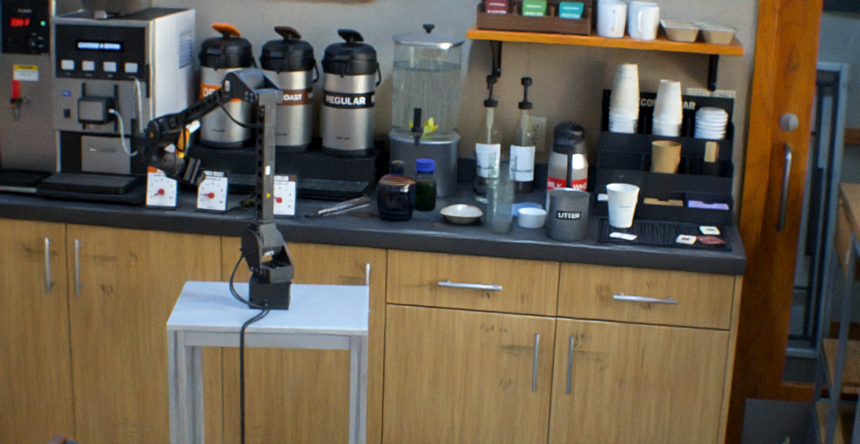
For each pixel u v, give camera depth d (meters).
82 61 3.759
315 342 3.096
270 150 3.158
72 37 3.746
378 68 4.001
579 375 3.624
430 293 3.628
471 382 3.674
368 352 3.696
